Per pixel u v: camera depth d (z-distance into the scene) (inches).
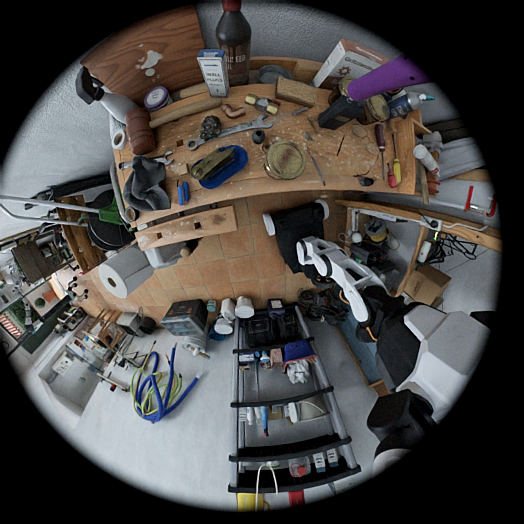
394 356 6.32
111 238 21.23
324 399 26.71
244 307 55.13
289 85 6.24
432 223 8.97
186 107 7.23
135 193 9.67
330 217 46.20
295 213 38.67
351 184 11.66
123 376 39.50
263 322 58.50
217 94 7.22
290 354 37.81
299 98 6.97
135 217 12.42
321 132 9.28
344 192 41.38
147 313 71.24
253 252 52.56
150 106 6.87
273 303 60.22
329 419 19.13
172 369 41.90
